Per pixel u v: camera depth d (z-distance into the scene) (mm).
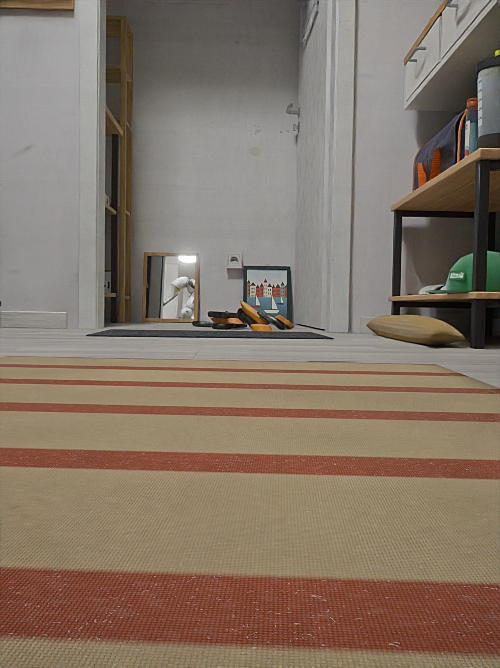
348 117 2265
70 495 289
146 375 783
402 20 2271
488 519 265
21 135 2256
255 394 630
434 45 1894
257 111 3308
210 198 3322
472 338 1490
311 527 252
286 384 715
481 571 212
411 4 2269
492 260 1547
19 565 211
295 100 3310
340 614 181
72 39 2246
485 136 1507
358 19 2267
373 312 2313
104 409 526
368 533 246
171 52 3284
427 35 1966
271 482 316
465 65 1823
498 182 1723
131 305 3336
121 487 303
